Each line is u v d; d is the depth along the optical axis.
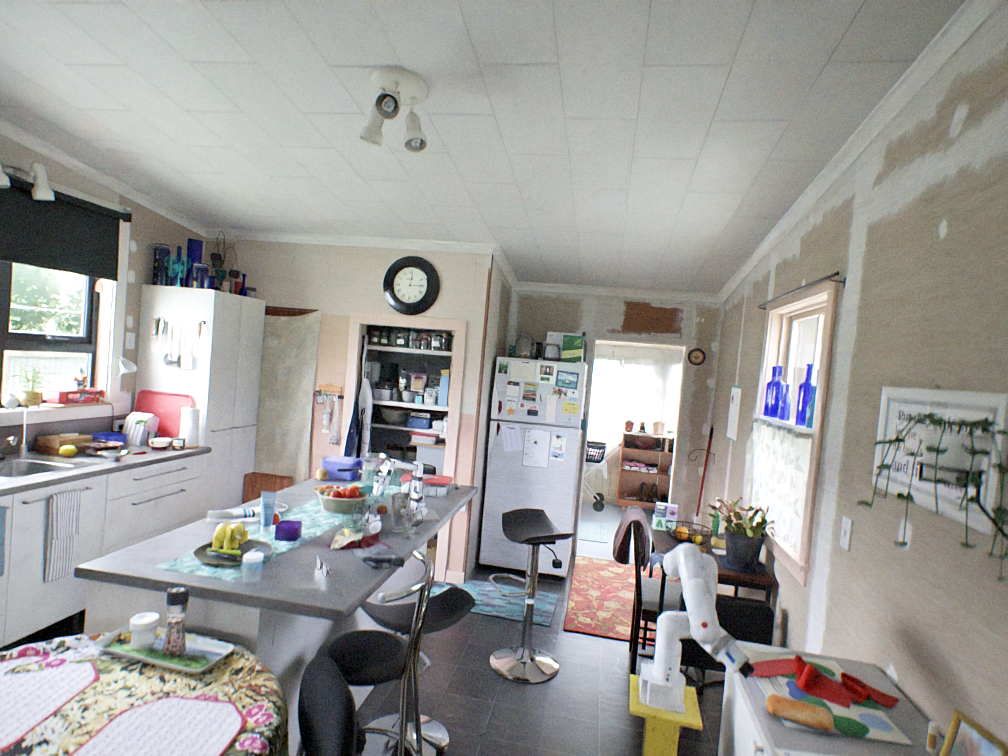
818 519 2.422
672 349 7.072
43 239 3.304
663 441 7.121
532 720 2.755
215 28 2.076
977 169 1.574
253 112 2.646
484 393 4.428
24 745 1.299
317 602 1.779
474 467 4.293
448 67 2.148
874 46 1.818
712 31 1.822
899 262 1.945
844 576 2.134
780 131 2.340
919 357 1.765
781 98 2.125
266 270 4.540
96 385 3.846
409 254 4.334
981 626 1.390
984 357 1.467
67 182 3.447
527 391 4.532
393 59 2.136
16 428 3.272
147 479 3.463
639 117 2.342
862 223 2.267
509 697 2.924
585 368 4.475
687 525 5.012
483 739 2.588
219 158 3.199
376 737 2.499
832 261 2.537
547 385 4.505
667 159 2.663
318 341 4.470
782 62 1.932
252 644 1.821
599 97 2.234
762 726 1.446
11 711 1.406
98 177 3.617
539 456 4.528
